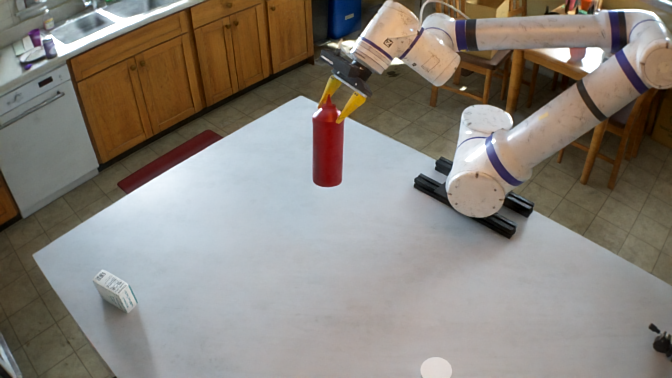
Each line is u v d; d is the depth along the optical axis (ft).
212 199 5.823
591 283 4.701
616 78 3.514
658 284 4.603
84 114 9.404
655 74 3.286
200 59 10.878
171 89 10.702
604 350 4.102
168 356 4.262
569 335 4.269
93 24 10.014
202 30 10.554
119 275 4.973
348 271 4.984
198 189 5.962
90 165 9.924
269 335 4.442
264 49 12.108
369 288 4.818
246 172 6.173
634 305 4.441
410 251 5.153
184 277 4.958
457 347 4.277
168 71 10.431
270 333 4.458
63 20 9.718
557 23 3.914
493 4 10.861
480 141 4.720
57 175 9.405
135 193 5.939
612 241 8.575
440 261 5.037
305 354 4.288
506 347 4.238
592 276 4.767
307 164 6.254
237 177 6.107
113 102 9.759
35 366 6.869
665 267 7.997
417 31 3.967
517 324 4.414
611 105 3.635
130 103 10.080
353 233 5.367
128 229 5.478
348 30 15.136
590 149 9.277
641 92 3.506
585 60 8.699
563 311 4.478
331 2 14.253
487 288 4.751
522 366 4.077
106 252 5.215
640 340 4.129
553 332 4.312
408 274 4.929
